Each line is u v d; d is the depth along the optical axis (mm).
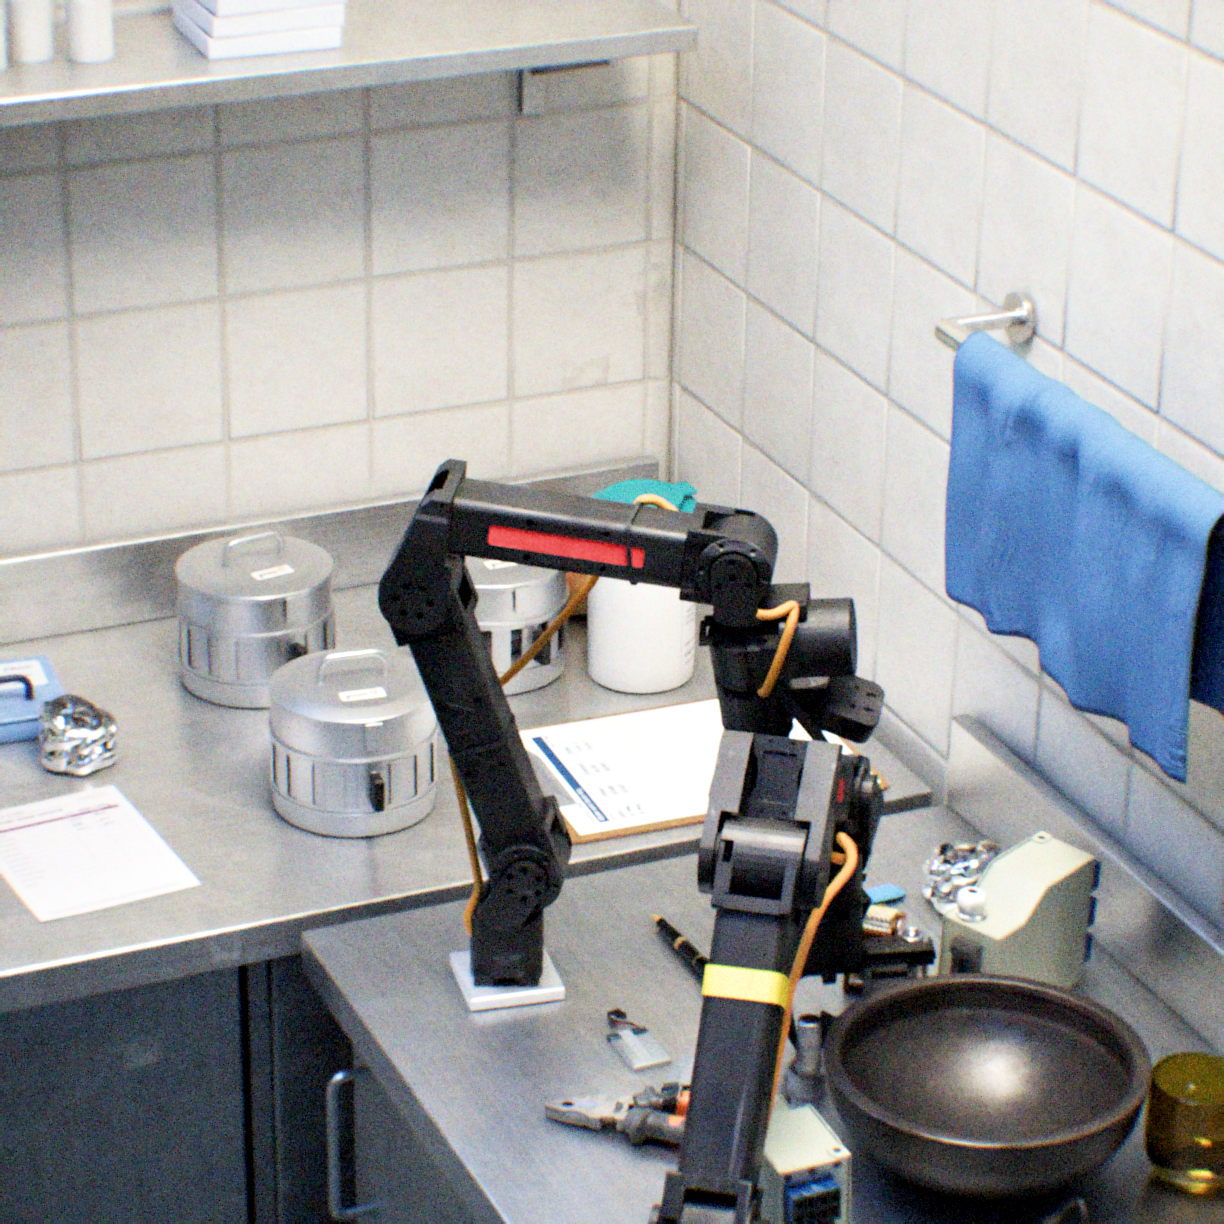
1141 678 2826
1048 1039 2875
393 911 3188
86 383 3579
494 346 3745
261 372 3651
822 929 2856
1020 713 3236
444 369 3732
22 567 3605
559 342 3774
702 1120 2515
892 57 3263
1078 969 3055
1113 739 3092
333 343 3670
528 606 3503
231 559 3519
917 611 3393
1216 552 2763
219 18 3297
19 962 3071
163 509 3667
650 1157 2817
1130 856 3078
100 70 3279
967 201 3176
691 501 3524
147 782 3368
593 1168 2802
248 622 3467
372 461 3743
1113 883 3082
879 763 3423
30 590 3619
